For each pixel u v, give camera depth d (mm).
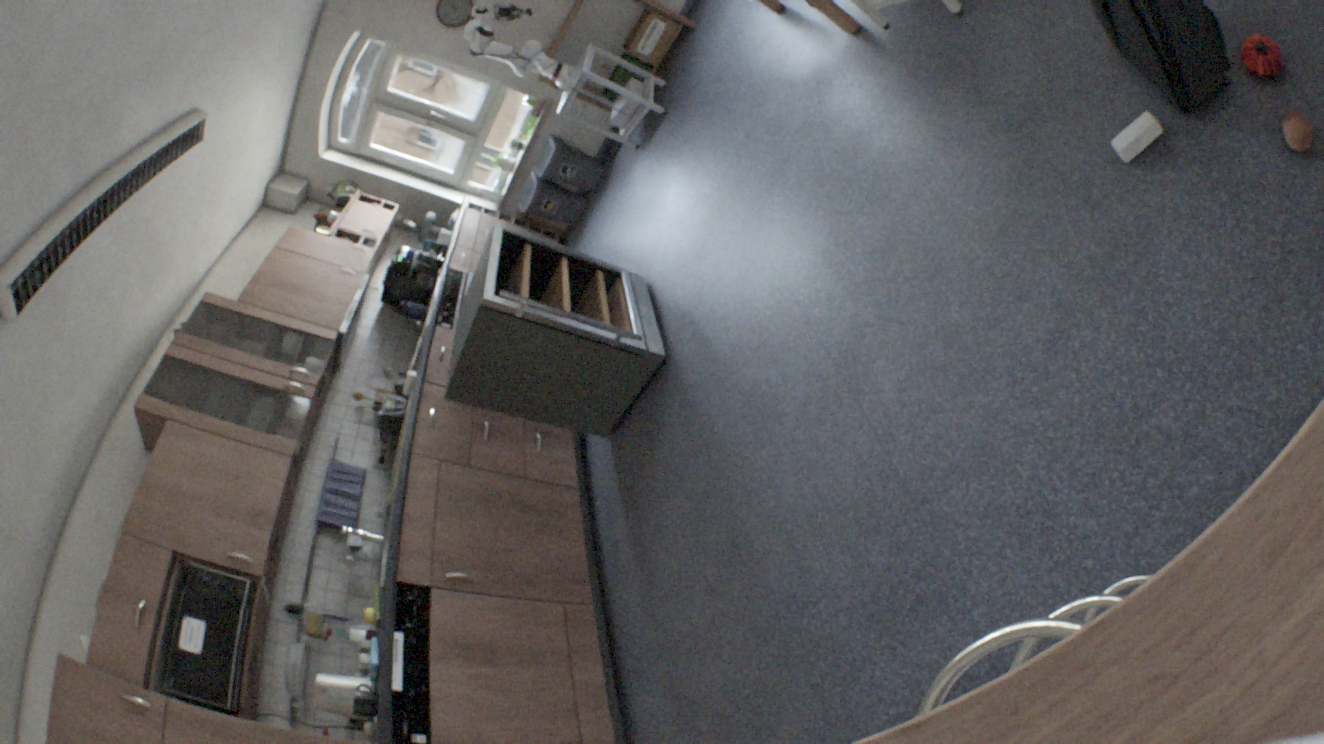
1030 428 864
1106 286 766
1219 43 427
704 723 1402
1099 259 785
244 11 1439
